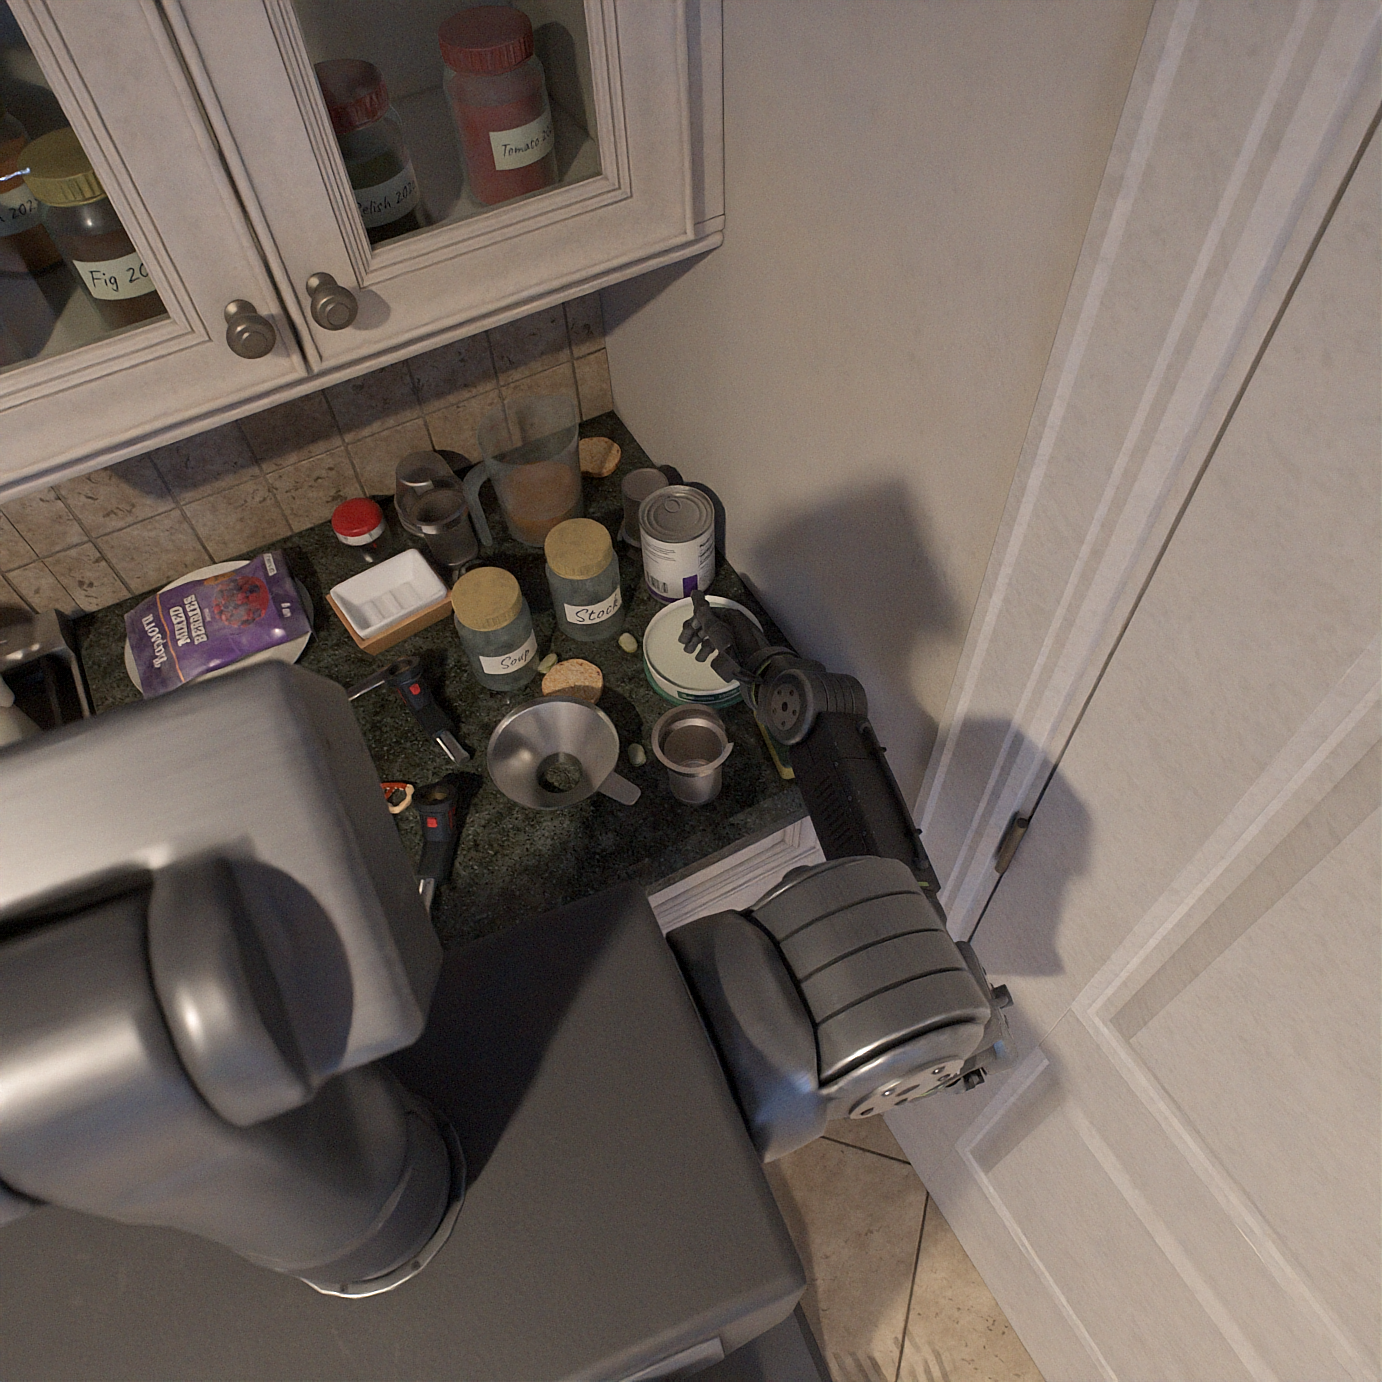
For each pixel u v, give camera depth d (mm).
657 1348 347
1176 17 435
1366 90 405
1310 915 629
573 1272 360
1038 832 880
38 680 1253
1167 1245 1007
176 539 1272
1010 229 610
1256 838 653
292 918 224
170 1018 199
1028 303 623
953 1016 435
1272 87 419
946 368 723
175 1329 356
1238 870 683
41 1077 196
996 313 653
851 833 843
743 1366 1396
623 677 1205
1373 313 437
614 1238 365
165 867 220
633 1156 379
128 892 239
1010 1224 1417
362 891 228
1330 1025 655
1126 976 868
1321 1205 746
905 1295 1651
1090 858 823
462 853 1092
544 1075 396
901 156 670
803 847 1294
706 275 1004
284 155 696
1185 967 777
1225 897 707
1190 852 705
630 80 766
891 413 812
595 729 1112
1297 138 423
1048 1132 1149
